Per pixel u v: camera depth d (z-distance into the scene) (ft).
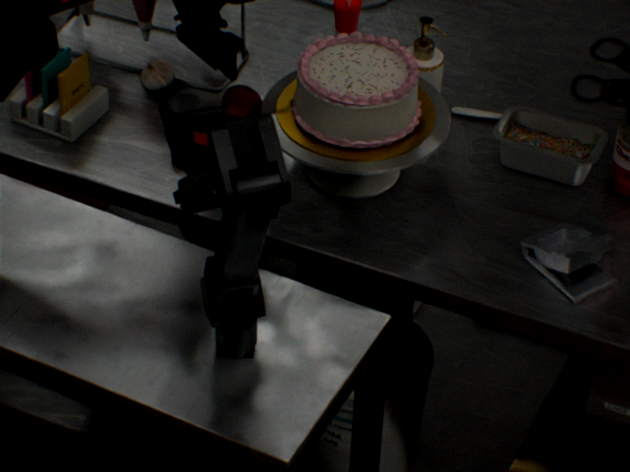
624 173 8.633
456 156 8.952
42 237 8.437
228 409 7.562
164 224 11.792
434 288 8.145
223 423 7.495
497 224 8.524
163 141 8.971
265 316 8.042
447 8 10.079
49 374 7.791
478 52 9.725
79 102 8.969
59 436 10.361
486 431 10.361
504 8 10.100
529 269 8.264
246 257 7.338
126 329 7.942
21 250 8.355
